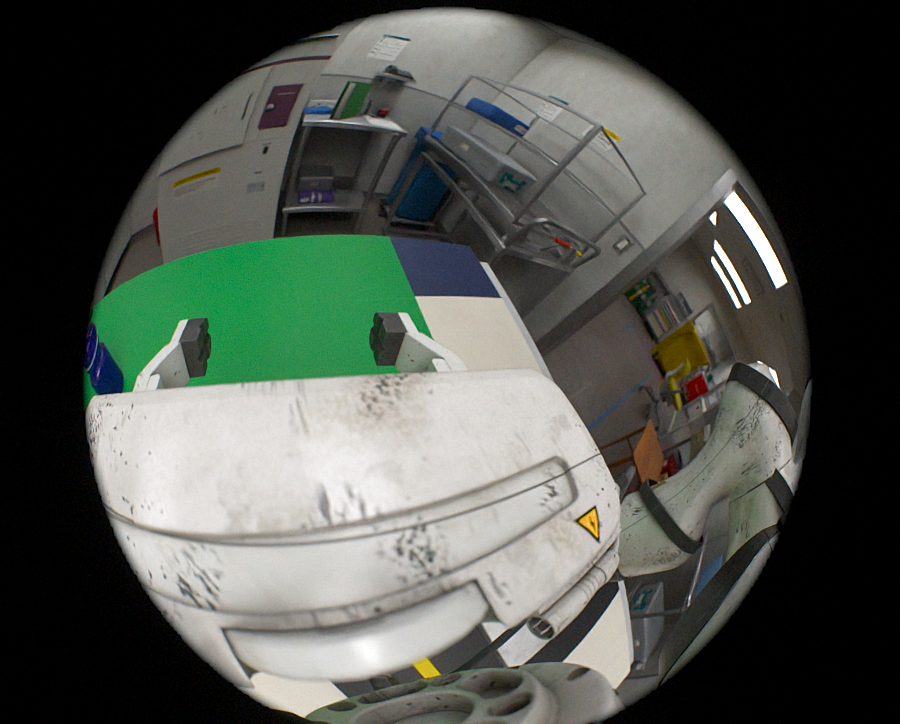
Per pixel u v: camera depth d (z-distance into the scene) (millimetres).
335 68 625
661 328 4952
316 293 357
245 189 733
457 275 536
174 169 272
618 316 4160
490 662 219
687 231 729
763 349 1864
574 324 1443
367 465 54
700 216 616
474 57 805
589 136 488
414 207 1924
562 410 96
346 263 410
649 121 536
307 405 57
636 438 2583
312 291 355
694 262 3964
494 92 1225
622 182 927
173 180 325
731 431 130
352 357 345
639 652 494
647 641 496
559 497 69
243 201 785
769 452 72
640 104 486
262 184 775
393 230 1709
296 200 1319
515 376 99
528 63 842
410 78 866
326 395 62
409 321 116
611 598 360
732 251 1604
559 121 1027
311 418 56
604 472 80
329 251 403
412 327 113
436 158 1242
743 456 106
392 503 50
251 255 321
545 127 1131
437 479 58
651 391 3267
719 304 3628
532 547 52
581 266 1326
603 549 72
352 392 66
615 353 3208
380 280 428
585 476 75
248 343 275
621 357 3293
